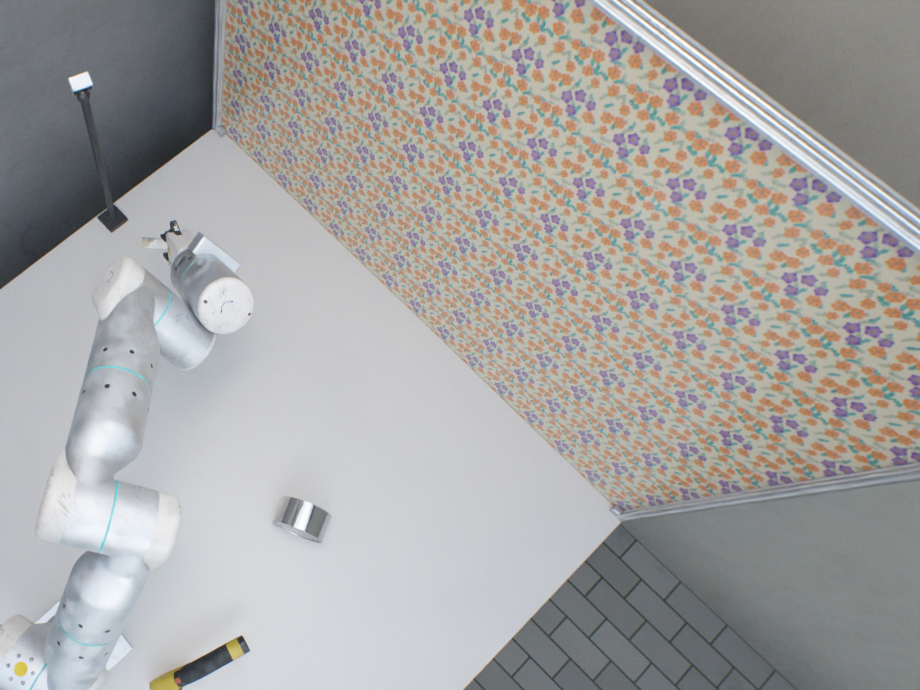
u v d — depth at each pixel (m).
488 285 1.327
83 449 0.817
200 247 1.095
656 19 0.765
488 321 1.408
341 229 1.622
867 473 0.947
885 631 1.665
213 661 1.291
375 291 1.636
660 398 1.167
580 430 1.413
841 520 1.532
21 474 1.514
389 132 1.249
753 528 1.769
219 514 1.494
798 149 0.734
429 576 1.463
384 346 1.599
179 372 1.578
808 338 0.885
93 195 1.816
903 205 0.705
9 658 0.999
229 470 1.520
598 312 1.144
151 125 1.757
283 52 1.333
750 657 2.144
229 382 1.573
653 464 1.301
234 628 1.433
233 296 1.004
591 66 0.863
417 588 1.457
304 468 1.522
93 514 0.779
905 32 0.898
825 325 0.856
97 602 0.836
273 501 1.503
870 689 1.856
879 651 1.728
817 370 0.906
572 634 2.157
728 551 1.912
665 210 0.918
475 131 1.085
